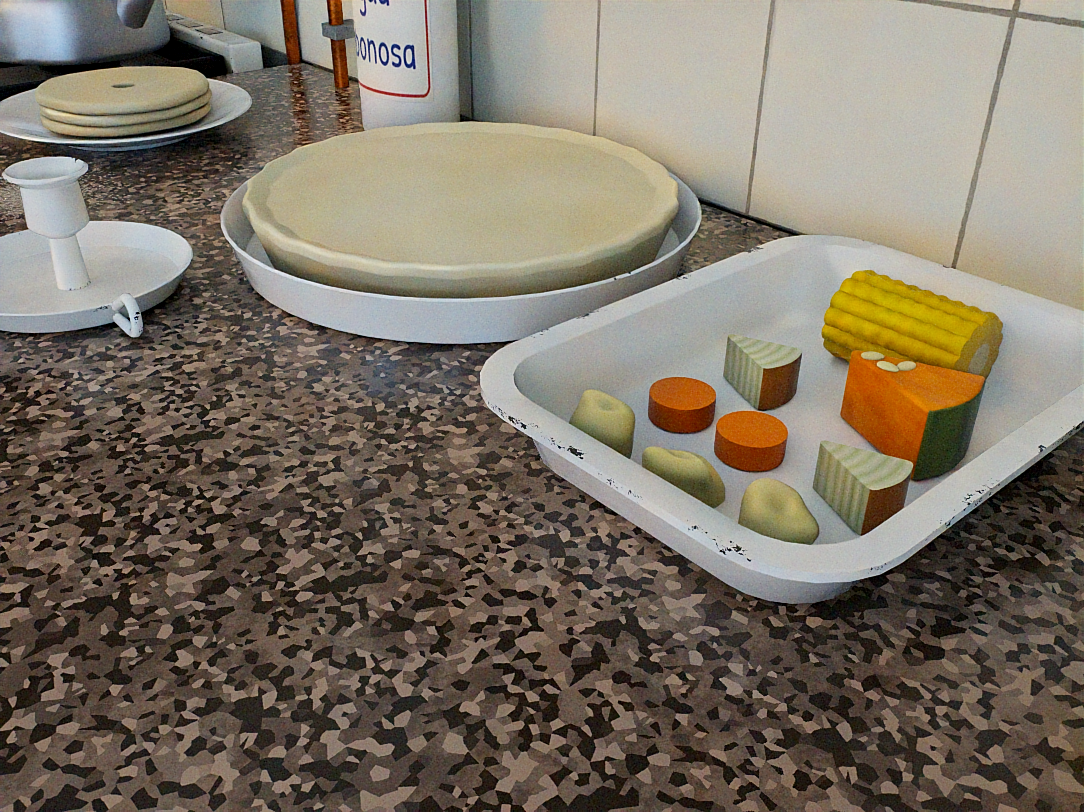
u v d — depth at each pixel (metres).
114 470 0.443
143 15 1.003
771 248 0.556
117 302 0.535
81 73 0.864
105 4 0.988
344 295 0.529
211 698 0.334
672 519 0.353
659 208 0.605
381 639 0.357
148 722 0.326
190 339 0.546
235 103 0.871
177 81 0.843
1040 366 0.496
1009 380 0.505
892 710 0.333
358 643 0.356
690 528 0.348
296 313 0.562
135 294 0.583
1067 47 0.523
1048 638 0.362
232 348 0.538
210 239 0.664
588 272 0.555
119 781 0.307
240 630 0.361
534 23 0.803
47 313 0.533
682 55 0.705
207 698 0.334
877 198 0.630
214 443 0.461
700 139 0.718
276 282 0.553
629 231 0.572
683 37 0.699
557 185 0.629
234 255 0.593
